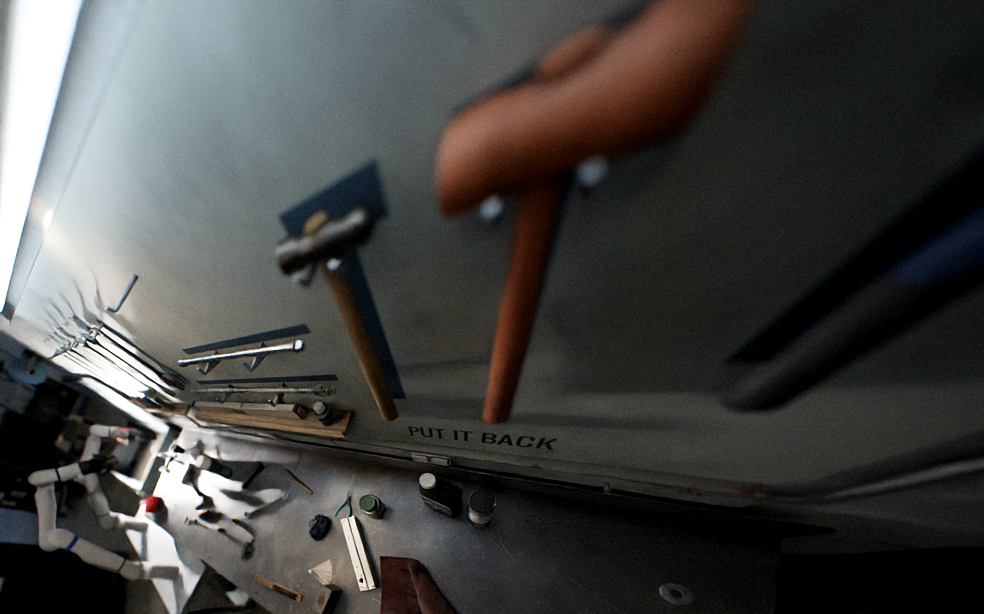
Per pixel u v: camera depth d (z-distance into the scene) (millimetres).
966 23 113
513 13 145
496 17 148
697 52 114
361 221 233
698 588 520
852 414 271
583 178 150
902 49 121
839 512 435
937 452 297
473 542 746
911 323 165
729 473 410
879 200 158
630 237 209
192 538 1456
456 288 296
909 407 248
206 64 205
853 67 128
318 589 955
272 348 483
